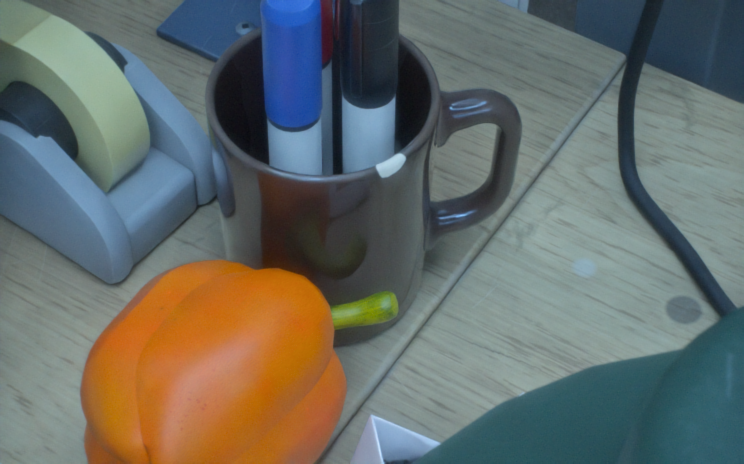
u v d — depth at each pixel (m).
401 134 0.694
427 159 0.653
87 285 0.717
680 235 0.726
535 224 0.737
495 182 0.692
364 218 0.647
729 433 0.175
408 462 0.649
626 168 0.742
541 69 0.788
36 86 0.699
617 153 0.760
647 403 0.182
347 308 0.664
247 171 0.637
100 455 0.622
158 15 0.805
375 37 0.620
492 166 0.690
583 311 0.711
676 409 0.178
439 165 0.755
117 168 0.704
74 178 0.693
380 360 0.697
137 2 0.809
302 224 0.646
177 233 0.732
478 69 0.787
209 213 0.739
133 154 0.708
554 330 0.706
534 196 0.745
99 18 0.803
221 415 0.602
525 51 0.794
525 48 0.795
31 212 0.716
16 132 0.694
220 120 0.664
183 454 0.600
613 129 0.767
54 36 0.694
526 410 0.236
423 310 0.711
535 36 0.799
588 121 0.770
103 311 0.709
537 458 0.221
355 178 0.630
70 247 0.714
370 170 0.632
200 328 0.611
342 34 0.626
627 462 0.180
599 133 0.766
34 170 0.695
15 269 0.721
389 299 0.661
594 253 0.728
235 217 0.664
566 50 0.794
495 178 0.691
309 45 0.611
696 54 0.789
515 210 0.741
